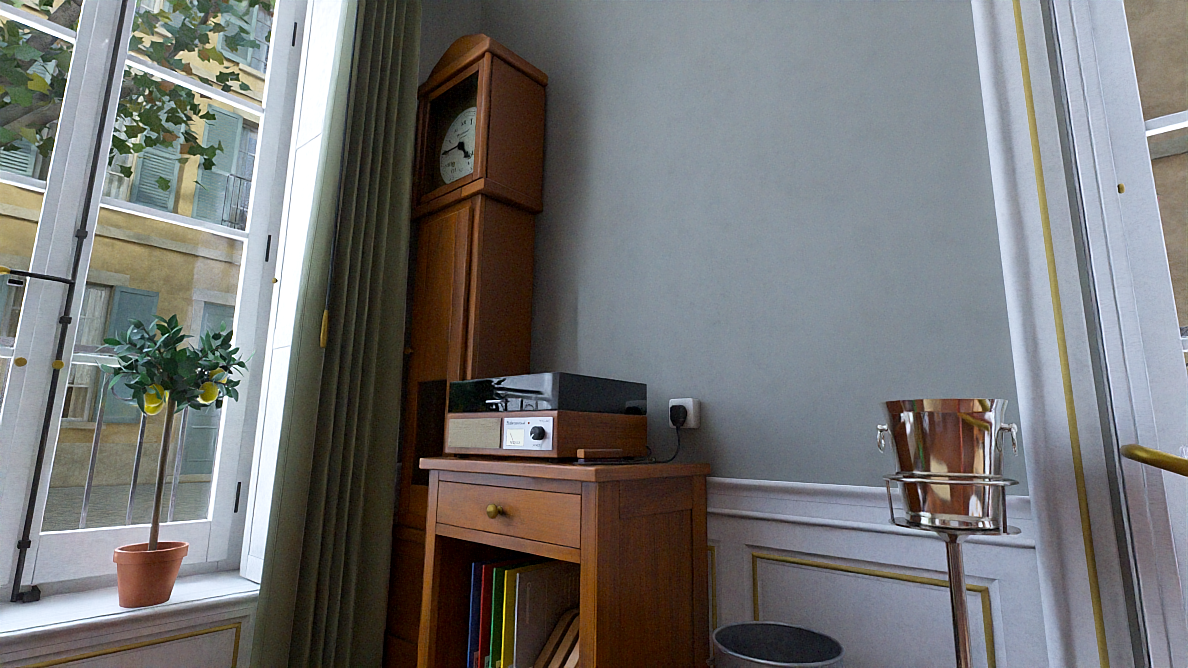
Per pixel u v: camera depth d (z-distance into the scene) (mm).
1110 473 1012
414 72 2105
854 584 1252
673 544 1359
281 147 2214
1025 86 1157
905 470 998
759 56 1611
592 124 2023
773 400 1438
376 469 1887
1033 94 1150
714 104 1689
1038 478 1046
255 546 1796
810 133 1477
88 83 1747
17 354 1578
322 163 1864
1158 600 880
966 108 1247
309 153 1989
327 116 1899
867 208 1355
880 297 1307
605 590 1156
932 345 1224
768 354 1465
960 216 1224
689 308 1643
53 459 1611
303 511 1674
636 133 1878
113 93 1801
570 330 1946
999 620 1076
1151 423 913
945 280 1225
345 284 1842
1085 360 1049
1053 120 1133
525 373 1980
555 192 2100
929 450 960
